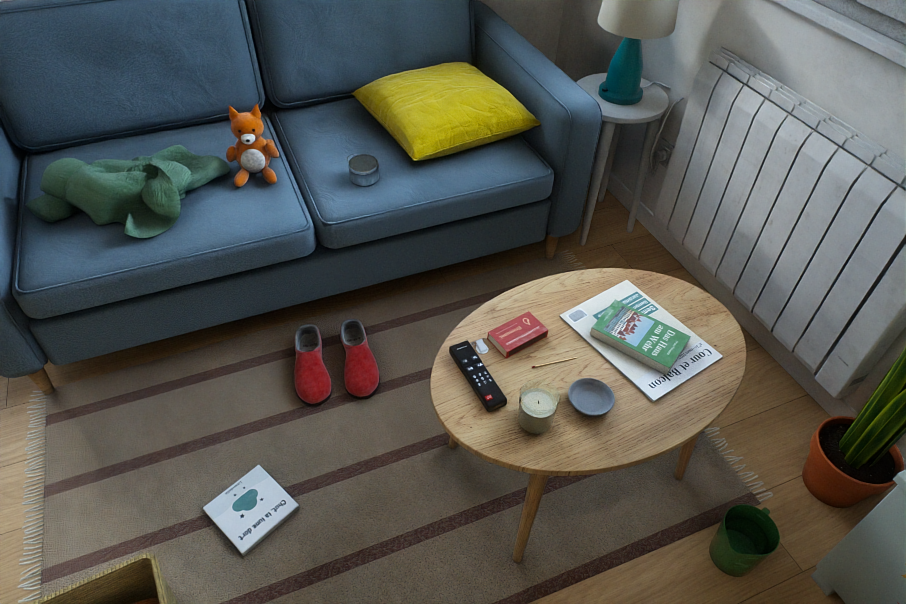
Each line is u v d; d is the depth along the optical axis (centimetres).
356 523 152.1
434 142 176.0
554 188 193.7
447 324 198.0
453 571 144.6
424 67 208.2
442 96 183.7
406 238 182.8
